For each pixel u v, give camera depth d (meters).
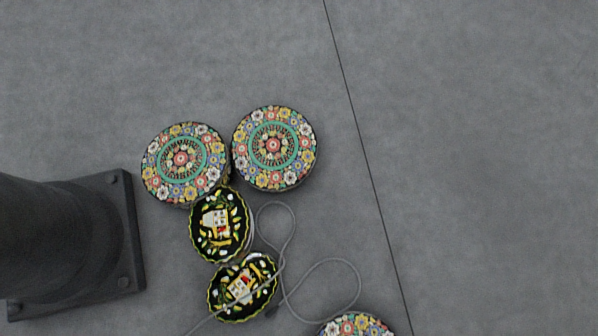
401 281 0.910
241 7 1.063
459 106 0.998
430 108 0.998
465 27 1.045
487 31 1.042
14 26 1.057
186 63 1.030
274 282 0.859
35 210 0.644
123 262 0.876
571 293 0.901
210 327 0.893
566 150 0.972
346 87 1.012
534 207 0.943
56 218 0.692
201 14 1.060
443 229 0.934
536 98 1.001
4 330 0.896
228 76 1.021
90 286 0.827
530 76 1.014
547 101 0.999
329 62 1.027
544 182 0.955
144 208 0.951
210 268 0.920
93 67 1.030
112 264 0.856
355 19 1.053
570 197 0.947
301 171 0.897
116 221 0.869
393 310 0.897
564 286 0.904
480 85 1.010
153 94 1.013
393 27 1.047
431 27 1.046
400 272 0.914
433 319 0.892
